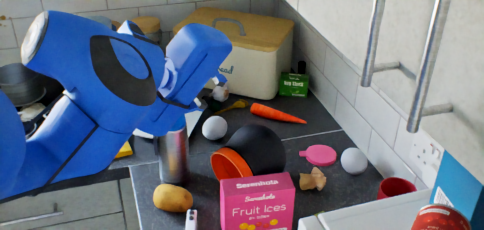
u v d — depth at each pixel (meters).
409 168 1.155
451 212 0.683
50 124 0.598
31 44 0.593
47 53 0.580
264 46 1.463
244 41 1.490
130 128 0.601
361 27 0.627
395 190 1.133
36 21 0.605
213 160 1.197
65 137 0.586
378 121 1.256
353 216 0.777
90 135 0.569
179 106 0.789
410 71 0.542
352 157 1.238
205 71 0.770
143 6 1.705
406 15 0.534
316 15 0.748
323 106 1.546
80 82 0.568
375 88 1.246
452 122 0.488
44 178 0.549
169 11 1.742
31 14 1.609
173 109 0.795
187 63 0.725
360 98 1.327
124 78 0.566
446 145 0.502
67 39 0.586
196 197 1.192
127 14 1.703
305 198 1.195
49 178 0.559
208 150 1.348
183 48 0.731
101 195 1.359
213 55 0.755
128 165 1.289
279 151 1.159
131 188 1.377
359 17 0.628
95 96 0.562
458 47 0.464
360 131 1.354
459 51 0.464
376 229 0.754
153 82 0.605
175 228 1.107
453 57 0.473
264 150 1.142
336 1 0.681
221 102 1.556
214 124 1.349
